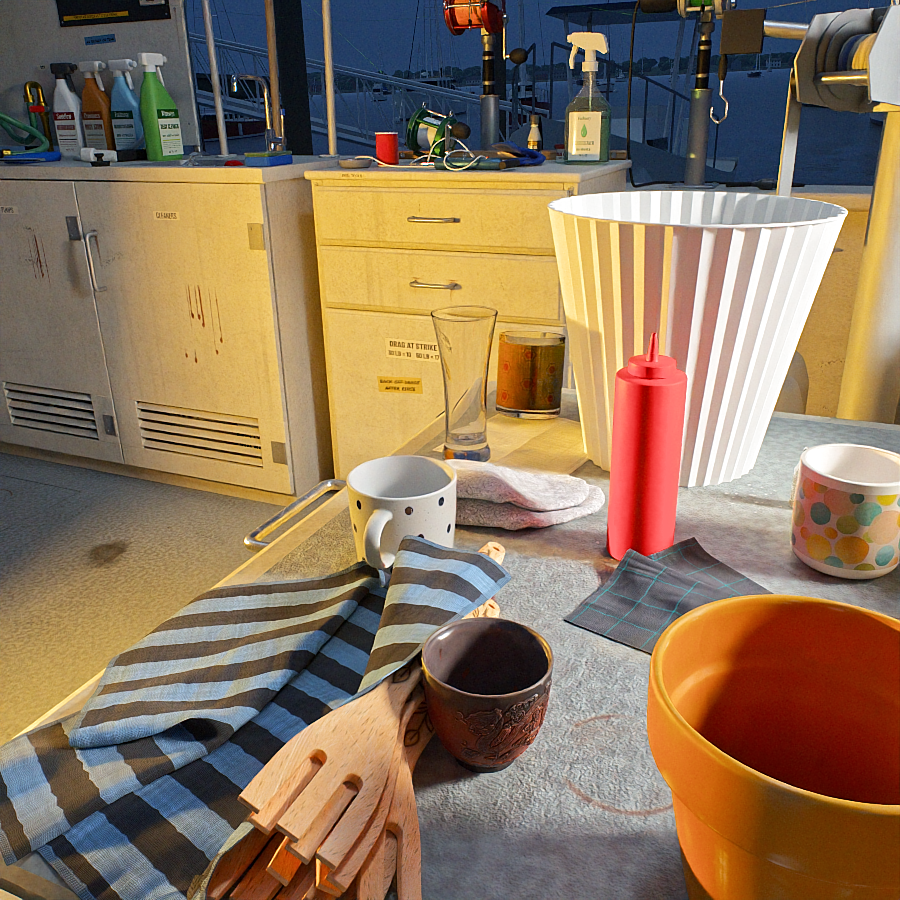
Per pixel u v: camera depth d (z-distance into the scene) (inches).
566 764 19.41
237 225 77.69
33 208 87.17
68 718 21.22
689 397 31.21
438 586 22.12
